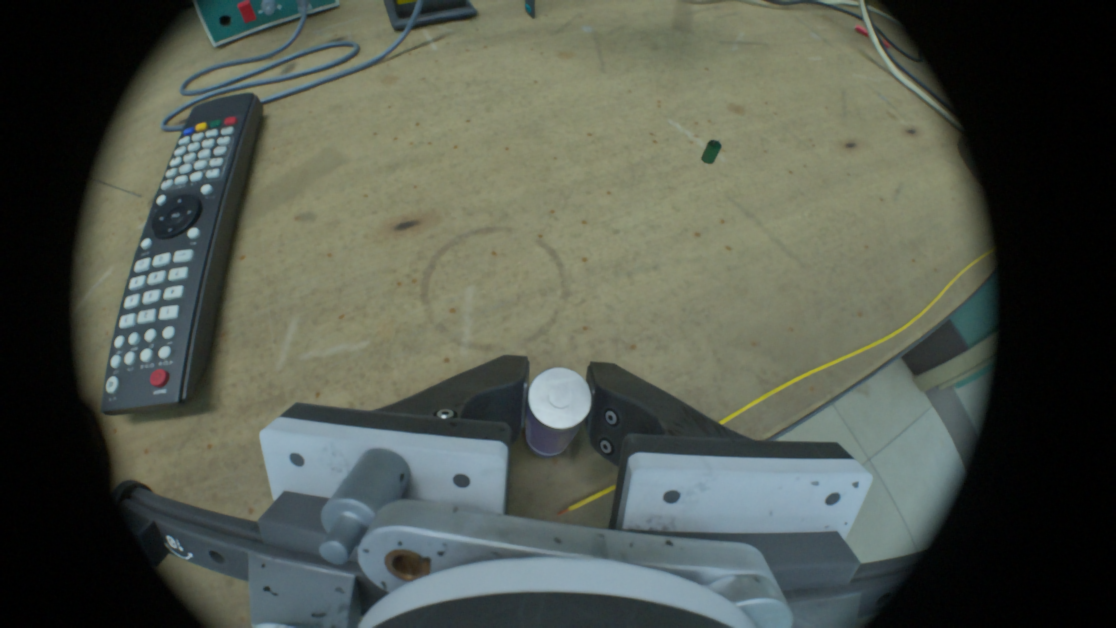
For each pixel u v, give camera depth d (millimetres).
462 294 202
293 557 60
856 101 303
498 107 274
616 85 291
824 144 271
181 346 162
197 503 150
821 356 191
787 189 246
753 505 63
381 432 67
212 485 154
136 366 155
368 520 52
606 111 275
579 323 196
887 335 197
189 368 160
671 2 368
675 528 65
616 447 114
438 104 275
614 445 114
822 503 63
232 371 179
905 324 201
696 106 283
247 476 157
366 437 65
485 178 241
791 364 189
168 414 167
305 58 306
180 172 211
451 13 325
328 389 177
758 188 245
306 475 66
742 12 369
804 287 210
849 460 64
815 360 190
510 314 198
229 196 210
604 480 162
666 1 369
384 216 225
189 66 309
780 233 228
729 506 63
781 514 64
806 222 233
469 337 191
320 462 65
